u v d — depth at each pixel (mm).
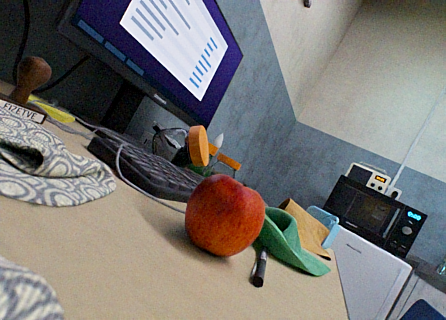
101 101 712
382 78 2184
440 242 1795
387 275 1363
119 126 642
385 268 1373
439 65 2053
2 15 476
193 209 213
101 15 421
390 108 2108
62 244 126
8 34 495
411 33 2185
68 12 382
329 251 811
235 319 146
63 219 148
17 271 84
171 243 199
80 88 650
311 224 640
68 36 394
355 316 1371
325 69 2380
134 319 105
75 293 101
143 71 533
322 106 2310
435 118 1978
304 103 2323
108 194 222
